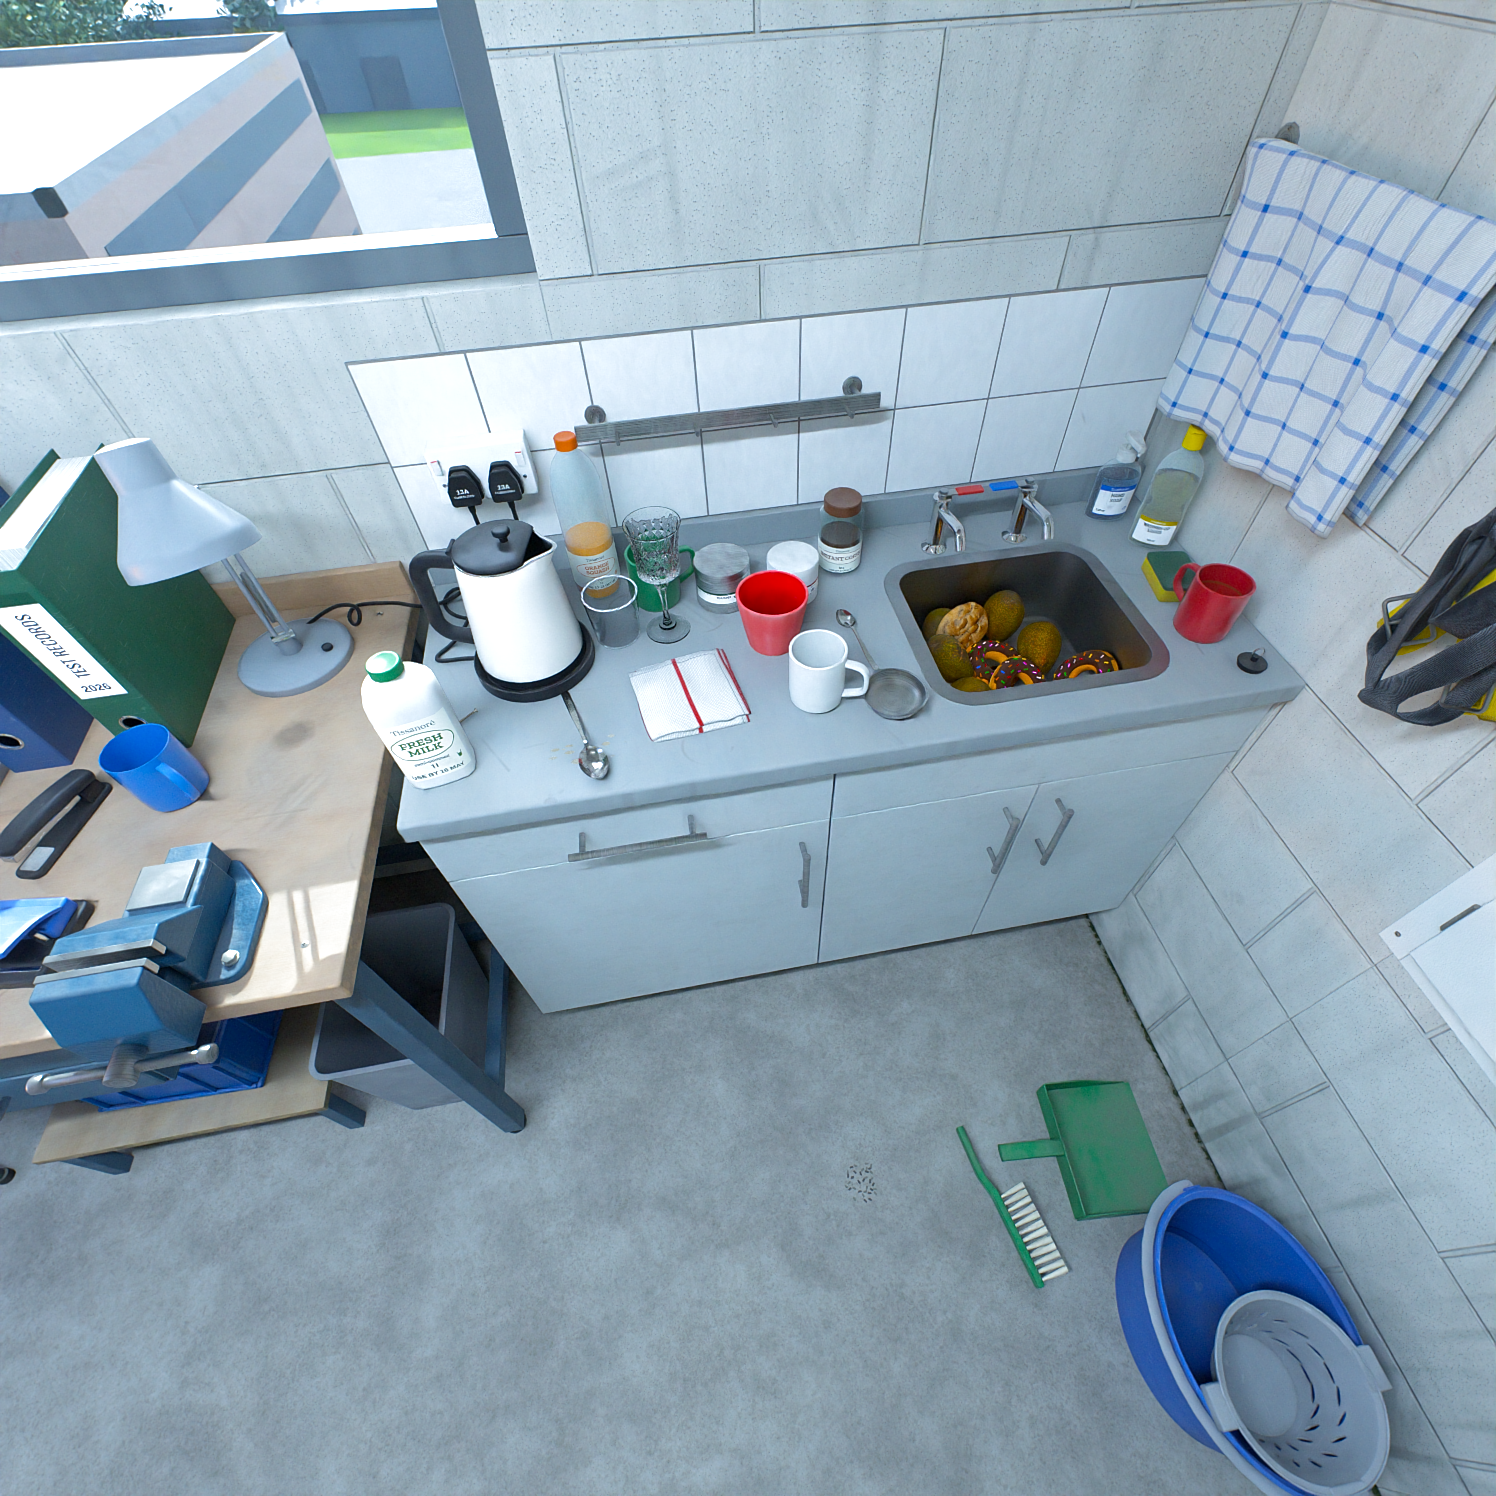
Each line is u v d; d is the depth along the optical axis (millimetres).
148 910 821
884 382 1156
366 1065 1465
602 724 1065
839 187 954
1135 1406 1254
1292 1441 1095
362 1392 1293
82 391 979
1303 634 1076
